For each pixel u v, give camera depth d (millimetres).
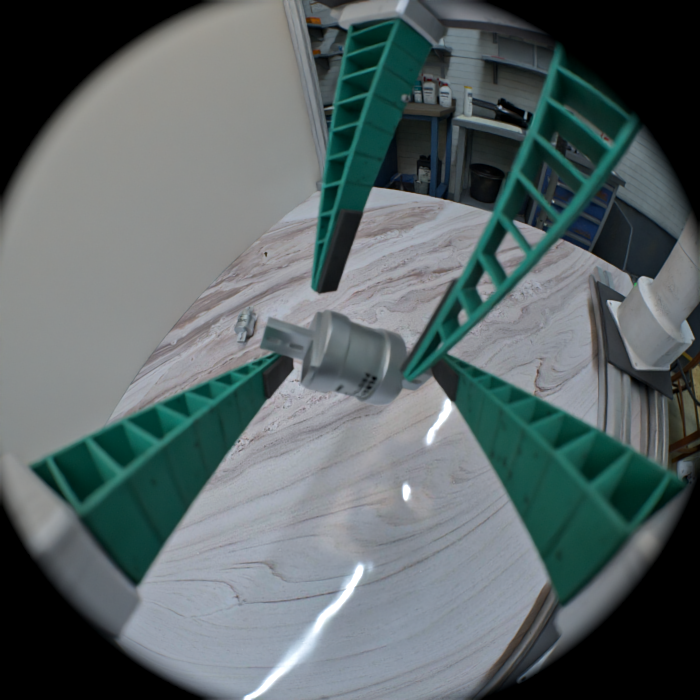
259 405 80
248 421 71
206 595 192
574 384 274
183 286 425
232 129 349
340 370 83
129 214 274
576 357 294
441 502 237
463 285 55
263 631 168
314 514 248
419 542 217
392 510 241
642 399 223
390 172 1935
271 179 496
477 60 872
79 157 153
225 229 457
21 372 171
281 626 173
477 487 238
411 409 299
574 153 809
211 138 326
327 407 315
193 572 209
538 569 166
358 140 60
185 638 147
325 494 259
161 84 184
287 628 171
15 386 161
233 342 390
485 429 57
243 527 244
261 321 404
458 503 233
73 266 222
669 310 153
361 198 77
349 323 88
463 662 117
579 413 252
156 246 343
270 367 89
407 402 304
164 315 408
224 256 484
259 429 309
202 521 248
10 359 150
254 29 214
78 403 279
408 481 256
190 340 407
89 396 299
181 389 356
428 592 183
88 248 235
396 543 221
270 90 354
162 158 273
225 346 388
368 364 87
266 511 254
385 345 91
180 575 205
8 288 128
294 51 319
